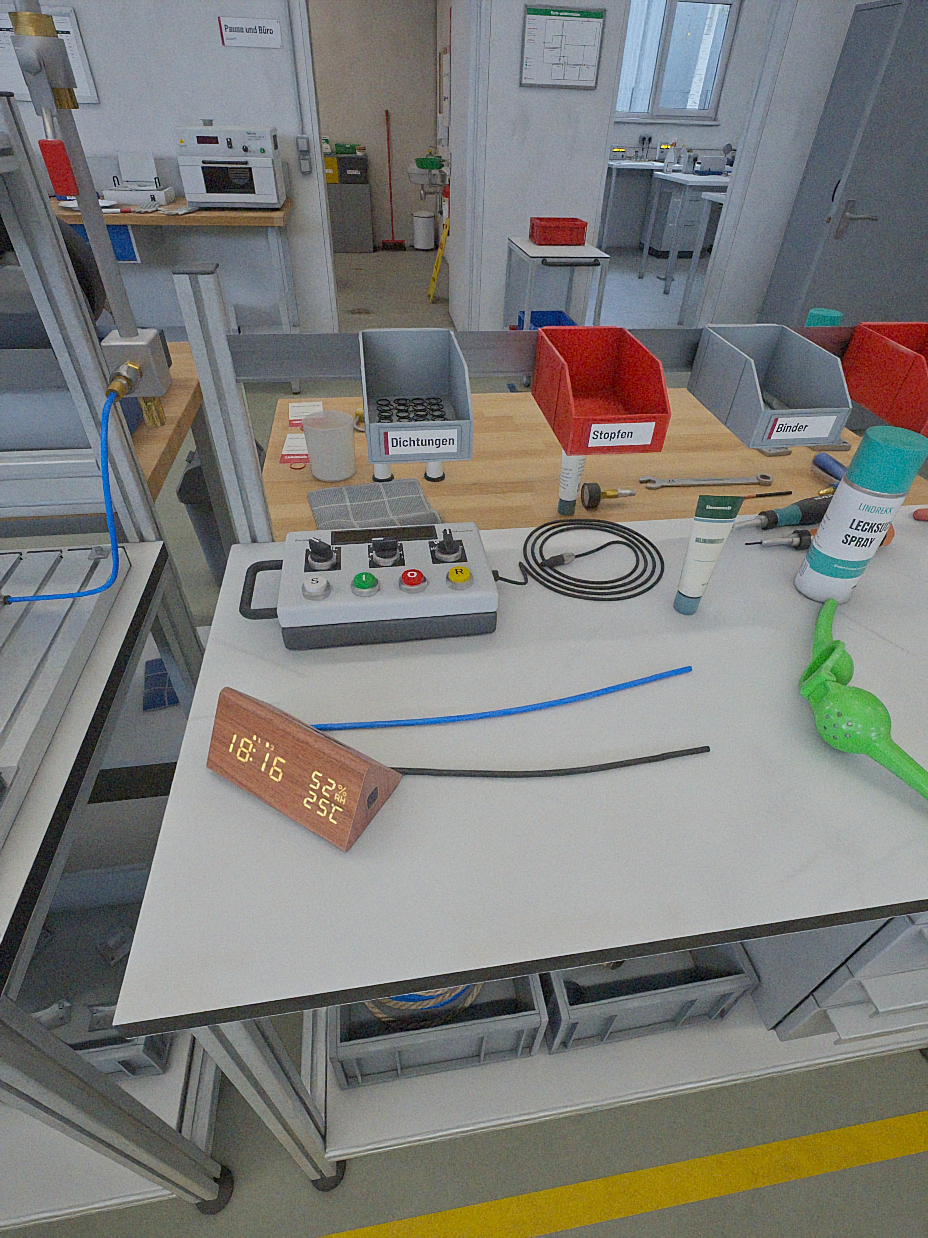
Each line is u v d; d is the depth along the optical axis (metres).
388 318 4.977
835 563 0.710
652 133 7.097
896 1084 1.122
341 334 0.662
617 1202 0.990
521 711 0.594
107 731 0.696
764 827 0.509
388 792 0.513
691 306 5.573
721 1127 1.067
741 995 0.921
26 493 0.822
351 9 6.071
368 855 0.480
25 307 0.886
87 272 1.051
